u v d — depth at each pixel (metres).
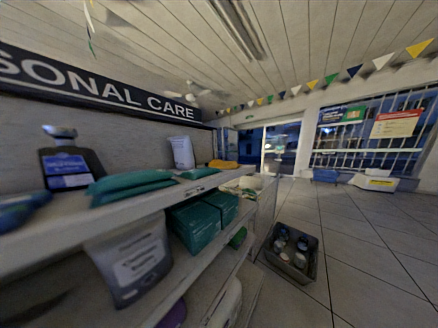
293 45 1.351
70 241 0.120
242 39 1.194
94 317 0.180
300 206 1.515
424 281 0.652
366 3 0.969
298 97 2.589
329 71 1.833
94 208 0.154
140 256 0.195
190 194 0.238
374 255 0.814
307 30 1.181
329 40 1.298
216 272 0.427
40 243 0.106
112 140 0.320
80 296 0.207
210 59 1.529
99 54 1.408
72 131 0.218
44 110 0.234
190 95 1.991
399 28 1.184
